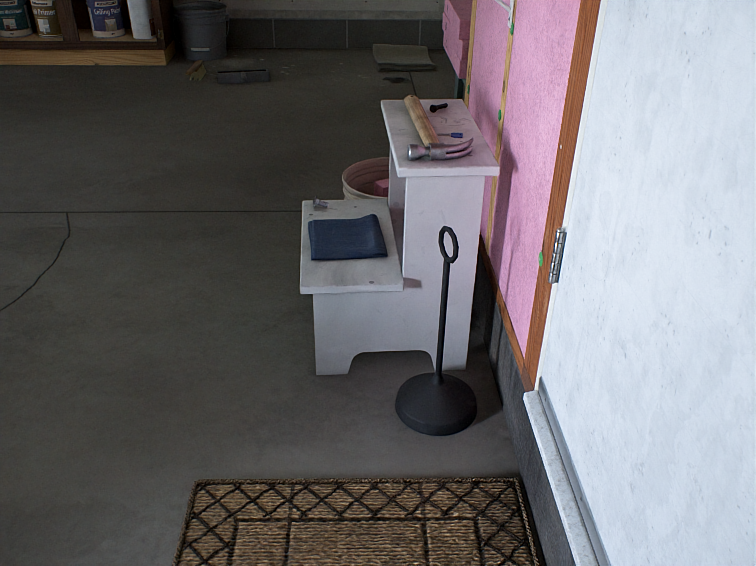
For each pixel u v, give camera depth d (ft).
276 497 4.179
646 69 2.500
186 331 5.600
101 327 5.629
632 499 2.659
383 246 5.058
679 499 2.280
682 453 2.256
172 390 5.005
